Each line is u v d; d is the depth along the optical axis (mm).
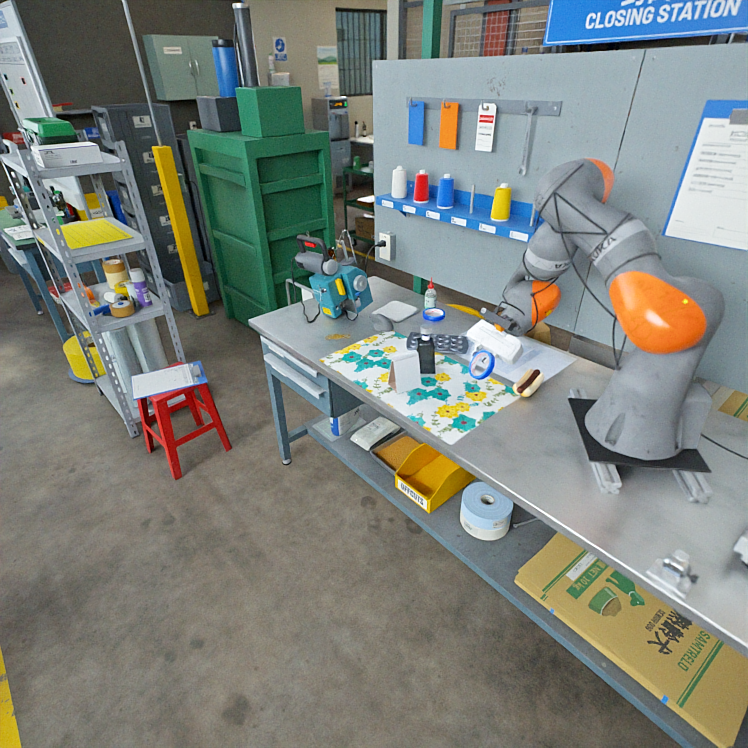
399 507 2103
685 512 1173
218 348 3633
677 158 1345
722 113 1238
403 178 2008
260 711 1595
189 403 2731
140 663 1733
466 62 1703
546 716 1568
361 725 1555
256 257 3347
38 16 5059
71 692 1666
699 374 1508
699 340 1108
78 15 5249
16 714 1620
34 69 2820
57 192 3318
